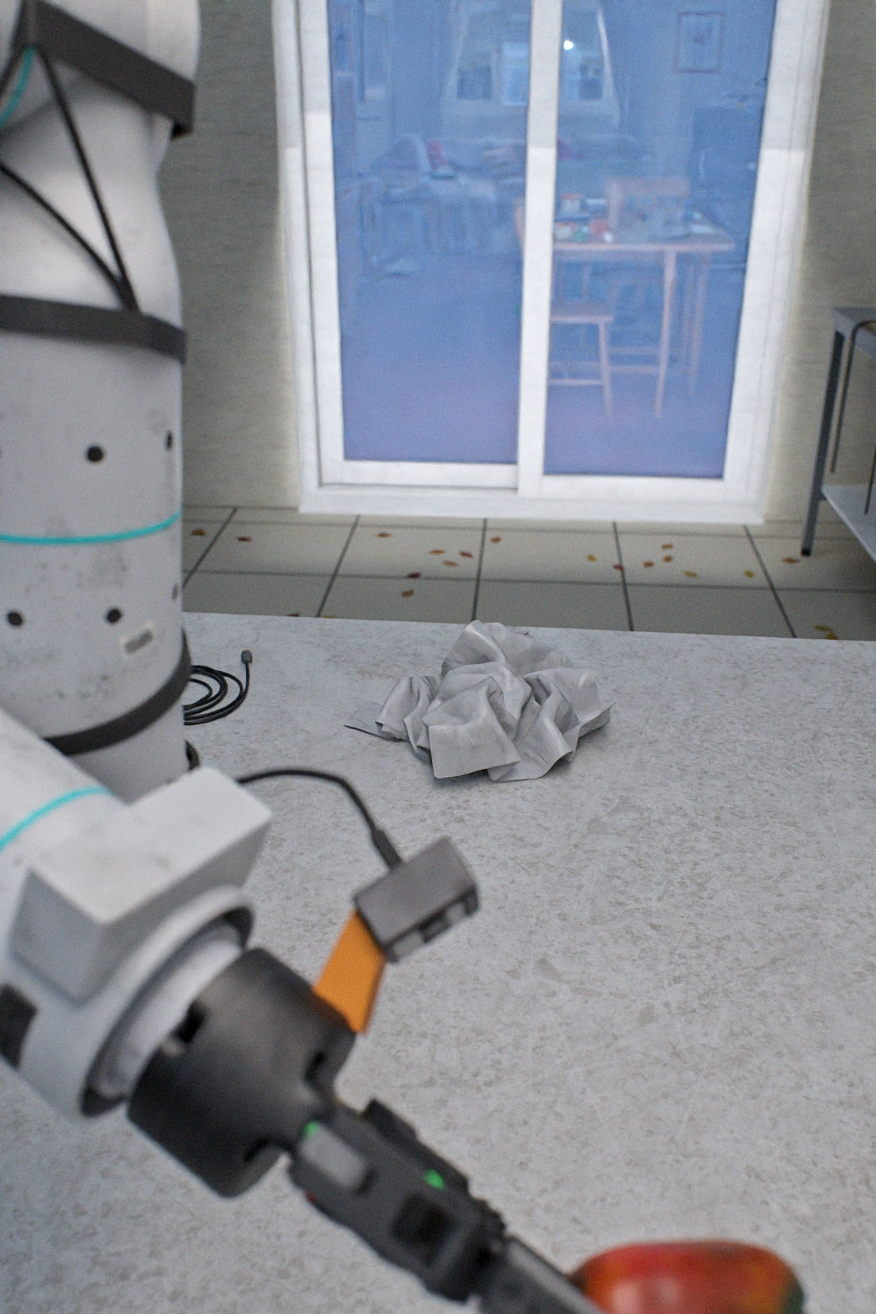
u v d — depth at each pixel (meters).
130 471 0.477
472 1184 0.741
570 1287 0.351
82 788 0.437
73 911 0.365
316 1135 0.344
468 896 0.420
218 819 0.424
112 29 0.437
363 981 0.415
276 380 3.991
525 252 3.892
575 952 0.936
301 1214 0.722
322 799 1.132
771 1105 0.798
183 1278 0.683
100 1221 0.717
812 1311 0.666
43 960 0.378
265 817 0.436
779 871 1.032
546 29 3.534
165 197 3.750
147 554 0.498
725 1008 0.881
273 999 0.399
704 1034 0.857
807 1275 0.686
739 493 4.139
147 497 0.489
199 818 0.420
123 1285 0.679
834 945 0.944
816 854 1.054
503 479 4.249
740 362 3.935
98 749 0.514
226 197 3.736
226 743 1.226
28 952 0.380
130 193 0.463
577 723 1.234
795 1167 0.753
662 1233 0.710
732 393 3.997
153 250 0.467
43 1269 0.688
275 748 1.217
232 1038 0.386
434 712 1.156
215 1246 0.702
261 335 3.926
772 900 0.996
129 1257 0.695
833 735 1.243
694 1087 0.812
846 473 3.991
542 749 1.166
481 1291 0.344
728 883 1.016
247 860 0.439
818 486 3.692
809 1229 0.713
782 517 4.078
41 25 0.405
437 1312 0.665
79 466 0.463
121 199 0.459
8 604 0.481
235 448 4.111
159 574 0.508
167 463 0.496
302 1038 0.390
